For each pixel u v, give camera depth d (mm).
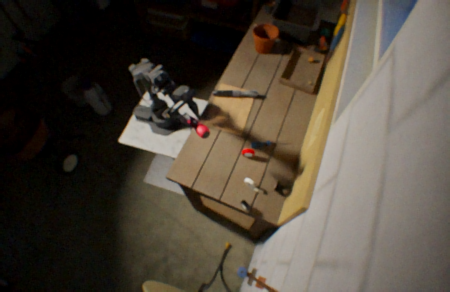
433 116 245
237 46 2401
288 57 1472
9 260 1713
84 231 1835
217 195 1085
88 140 2220
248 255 1736
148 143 1399
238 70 1431
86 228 1846
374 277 245
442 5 271
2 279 1589
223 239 1793
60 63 2726
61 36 2971
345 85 844
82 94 2064
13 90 2566
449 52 240
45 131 1733
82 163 2112
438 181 203
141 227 1847
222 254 1744
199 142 1213
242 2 2288
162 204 1927
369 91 512
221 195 1093
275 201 1066
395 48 428
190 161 1166
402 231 230
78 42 2889
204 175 1131
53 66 2710
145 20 2591
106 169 2080
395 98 365
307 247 542
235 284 1648
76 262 1724
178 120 882
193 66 2616
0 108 2450
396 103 355
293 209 790
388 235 253
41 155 1926
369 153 398
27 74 2674
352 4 1122
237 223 1654
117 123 2299
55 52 2827
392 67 417
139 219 1875
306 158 922
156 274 1688
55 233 1826
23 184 2026
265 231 1393
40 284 1640
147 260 1734
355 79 857
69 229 1842
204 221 1858
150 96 1251
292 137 1213
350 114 606
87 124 2304
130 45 2810
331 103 837
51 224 1860
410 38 368
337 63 1003
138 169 2073
